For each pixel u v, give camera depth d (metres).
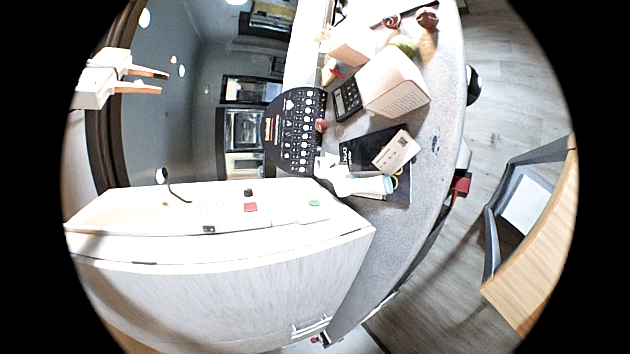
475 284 0.502
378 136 0.305
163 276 0.105
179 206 0.260
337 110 0.403
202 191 0.358
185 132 2.736
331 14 0.391
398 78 0.151
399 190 0.266
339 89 0.393
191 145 3.242
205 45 2.333
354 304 0.400
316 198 0.361
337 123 0.454
